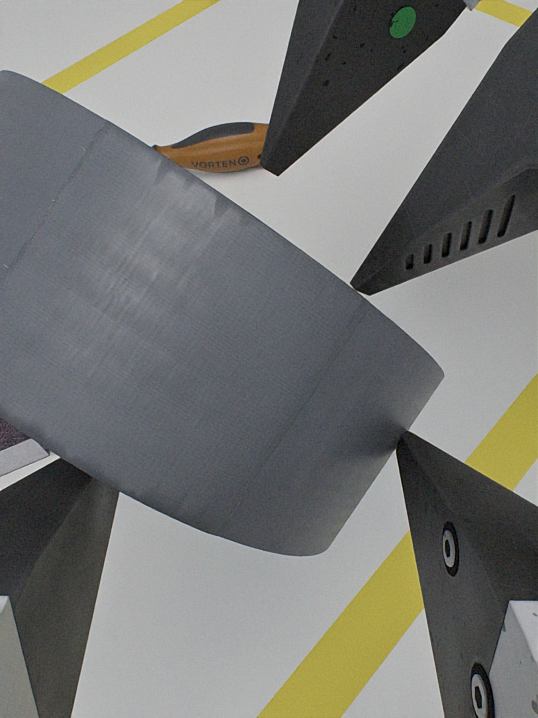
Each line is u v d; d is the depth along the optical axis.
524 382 0.350
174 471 0.099
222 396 0.098
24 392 0.095
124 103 0.501
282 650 0.283
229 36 0.543
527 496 0.315
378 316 0.106
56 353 0.095
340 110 0.156
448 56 0.513
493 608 0.079
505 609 0.076
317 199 0.433
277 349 0.099
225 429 0.100
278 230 0.420
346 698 0.271
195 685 0.277
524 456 0.326
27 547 0.085
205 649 0.285
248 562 0.304
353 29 0.141
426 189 0.117
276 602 0.294
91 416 0.095
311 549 0.125
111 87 0.513
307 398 0.104
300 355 0.101
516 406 0.342
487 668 0.081
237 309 0.096
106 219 0.095
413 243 0.120
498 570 0.082
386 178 0.441
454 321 0.374
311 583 0.298
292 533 0.116
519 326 0.370
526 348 0.361
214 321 0.096
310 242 0.413
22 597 0.077
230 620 0.291
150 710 0.273
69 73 0.526
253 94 0.499
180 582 0.301
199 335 0.096
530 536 0.090
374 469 0.130
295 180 0.444
